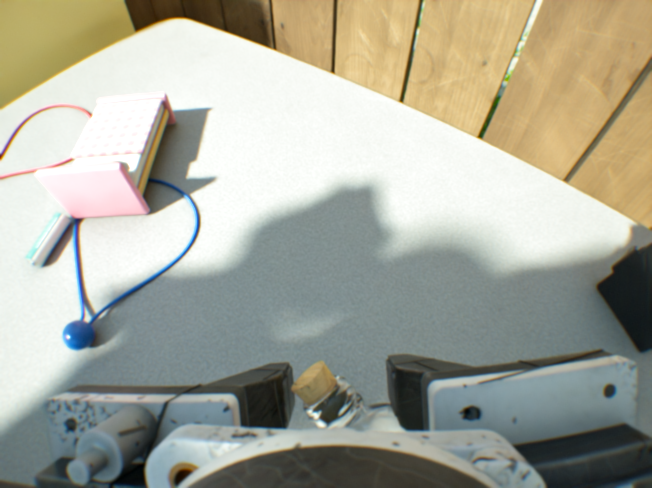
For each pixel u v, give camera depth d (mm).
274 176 324
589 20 340
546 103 439
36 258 257
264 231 289
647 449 51
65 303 250
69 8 447
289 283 263
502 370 66
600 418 59
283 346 237
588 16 338
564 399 60
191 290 259
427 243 285
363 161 336
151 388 72
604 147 424
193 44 466
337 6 547
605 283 252
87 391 70
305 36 616
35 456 190
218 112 377
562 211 306
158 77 419
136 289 257
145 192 312
